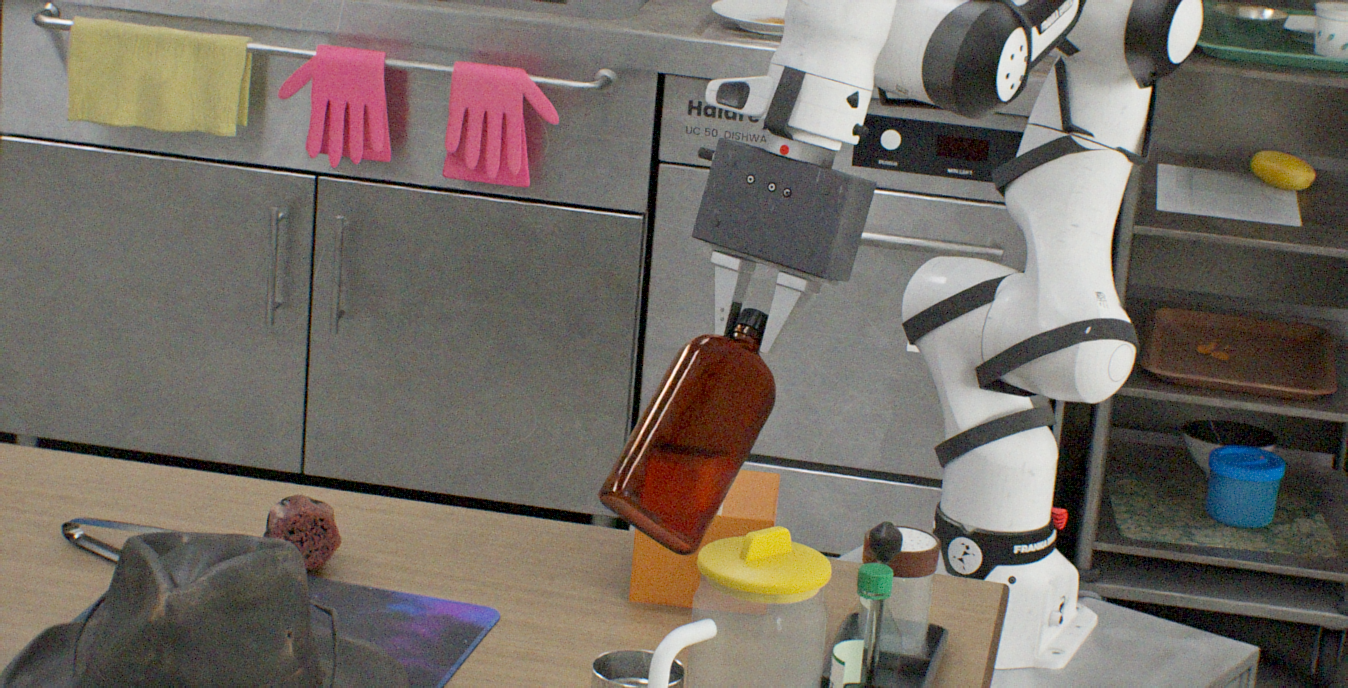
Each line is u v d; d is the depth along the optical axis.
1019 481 3.081
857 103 2.584
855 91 2.586
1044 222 3.032
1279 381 4.651
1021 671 3.122
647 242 4.621
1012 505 3.088
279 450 4.778
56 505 2.915
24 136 4.775
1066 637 3.193
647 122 4.538
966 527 3.105
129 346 4.774
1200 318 4.903
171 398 4.786
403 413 4.726
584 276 4.615
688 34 4.540
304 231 4.672
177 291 4.735
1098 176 3.036
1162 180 4.776
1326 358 4.718
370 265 4.669
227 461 4.798
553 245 4.610
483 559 2.873
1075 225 3.031
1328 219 4.628
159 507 2.932
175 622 2.399
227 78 4.557
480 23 4.527
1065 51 2.995
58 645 2.576
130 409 4.803
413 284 4.665
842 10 2.569
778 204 2.603
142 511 2.918
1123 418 5.204
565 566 2.873
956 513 3.111
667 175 4.563
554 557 2.892
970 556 3.103
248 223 4.684
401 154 4.617
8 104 4.703
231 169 4.665
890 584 2.541
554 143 4.571
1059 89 3.037
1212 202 4.668
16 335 4.802
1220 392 4.585
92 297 4.762
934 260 3.133
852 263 2.620
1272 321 4.890
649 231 4.627
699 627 2.253
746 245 2.615
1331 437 5.151
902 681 2.668
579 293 4.624
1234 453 4.794
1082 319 2.995
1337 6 4.509
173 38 4.555
